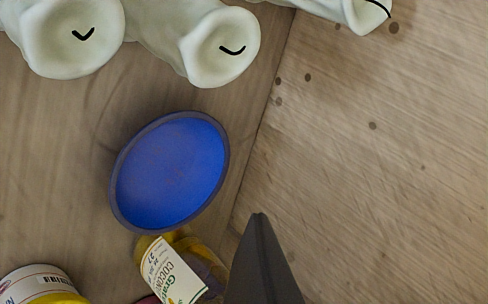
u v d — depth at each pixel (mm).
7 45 306
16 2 216
